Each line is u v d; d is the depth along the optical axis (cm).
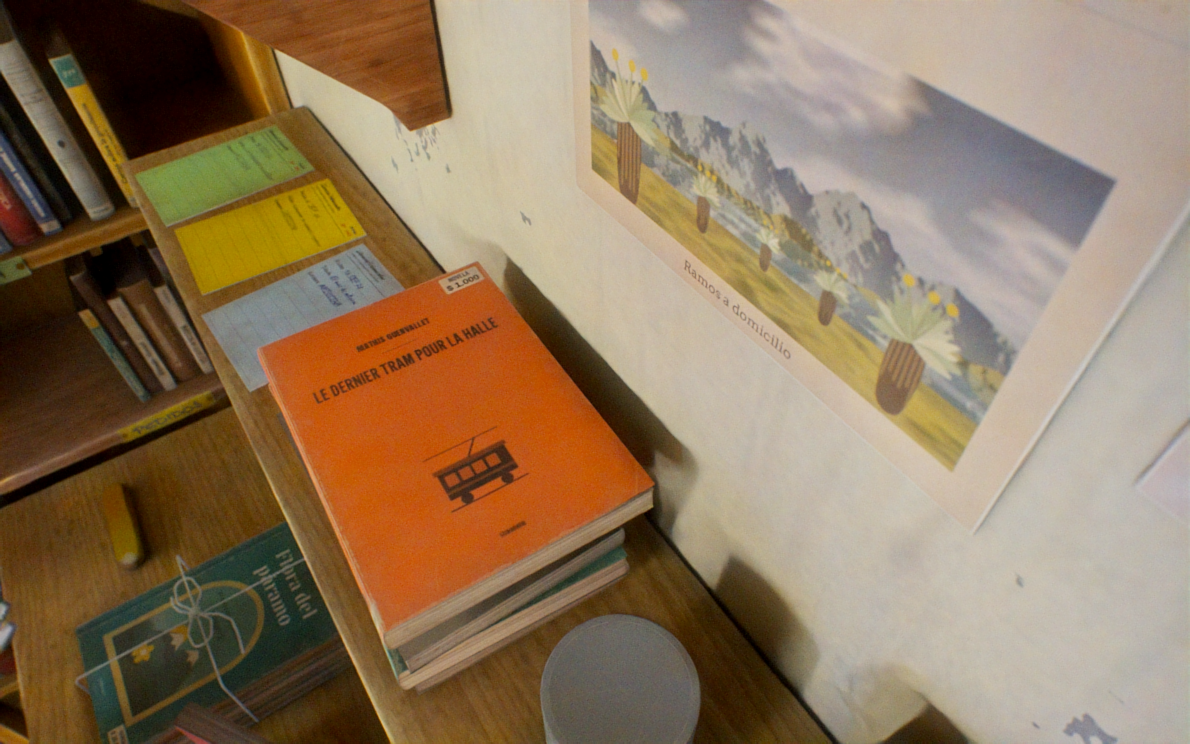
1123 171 17.6
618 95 33.8
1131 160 17.4
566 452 42.9
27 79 83.3
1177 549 20.9
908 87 21.4
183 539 104.2
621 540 46.9
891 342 26.2
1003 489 24.8
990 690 30.3
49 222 93.7
